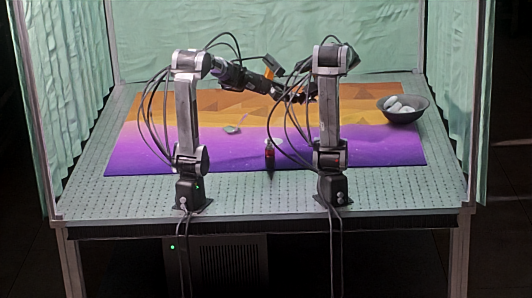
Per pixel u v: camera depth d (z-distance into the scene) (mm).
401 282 3085
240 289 3019
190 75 2492
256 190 2705
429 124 3090
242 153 2937
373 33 3519
